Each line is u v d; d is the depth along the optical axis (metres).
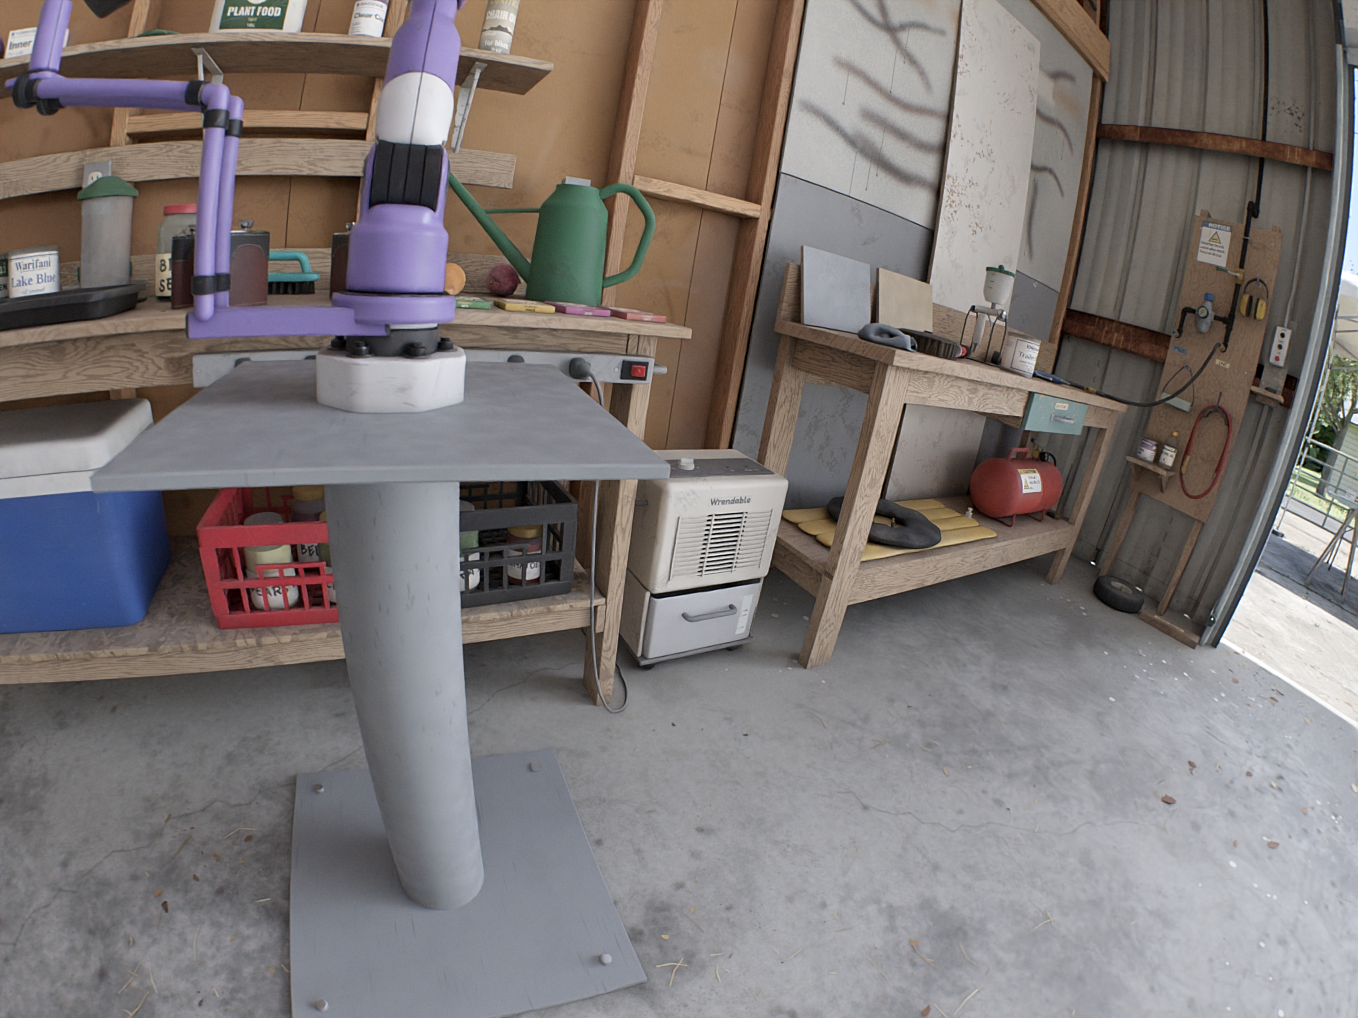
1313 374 1.513
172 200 0.876
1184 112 1.853
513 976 0.683
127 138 0.713
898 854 1.010
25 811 0.572
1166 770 1.249
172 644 0.771
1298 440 1.611
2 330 0.440
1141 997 0.646
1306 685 1.712
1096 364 2.605
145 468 0.287
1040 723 1.441
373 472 0.352
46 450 0.593
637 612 1.406
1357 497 4.730
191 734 0.921
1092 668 1.744
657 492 1.276
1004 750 1.327
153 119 0.724
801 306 1.506
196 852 0.698
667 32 1.260
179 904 0.599
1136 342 2.247
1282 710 1.529
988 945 0.804
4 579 0.594
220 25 0.624
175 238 0.591
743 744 1.274
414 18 0.385
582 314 0.938
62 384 0.540
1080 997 0.675
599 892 0.856
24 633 0.640
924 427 2.139
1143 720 1.471
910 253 1.858
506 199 1.283
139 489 0.281
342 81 0.964
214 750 0.910
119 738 0.830
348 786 0.934
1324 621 2.479
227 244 0.390
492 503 1.601
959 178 1.781
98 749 0.781
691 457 1.369
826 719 1.391
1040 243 2.218
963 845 1.034
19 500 0.582
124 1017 0.389
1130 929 0.794
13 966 0.334
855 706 1.452
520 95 1.179
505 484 1.599
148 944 0.511
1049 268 2.321
